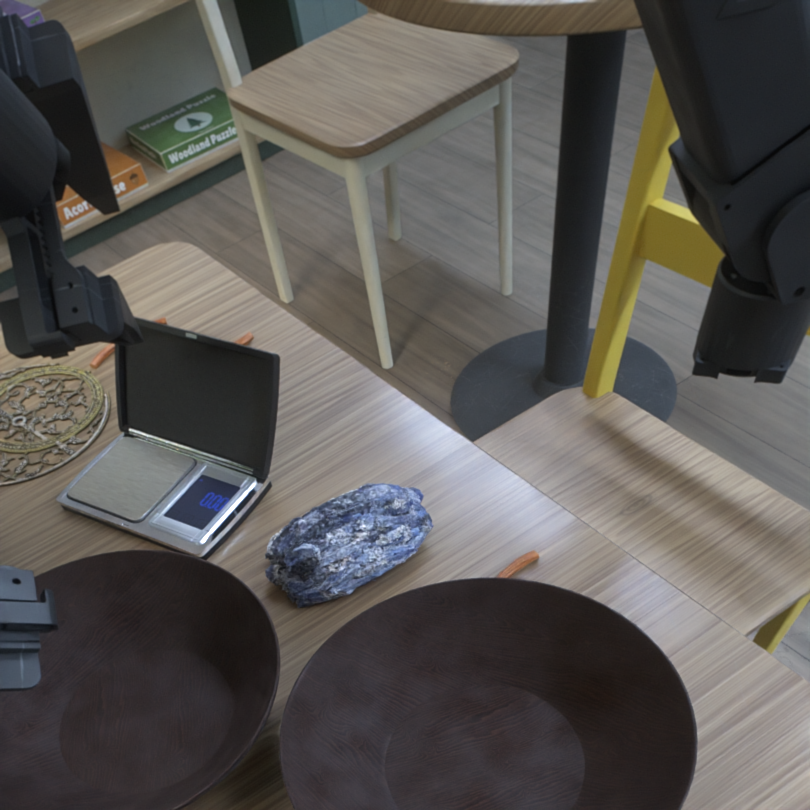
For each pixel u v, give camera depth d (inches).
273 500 17.75
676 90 12.13
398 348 63.69
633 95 76.89
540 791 13.54
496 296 65.15
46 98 13.17
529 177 72.64
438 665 14.55
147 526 17.46
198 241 74.92
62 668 15.75
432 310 65.39
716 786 13.25
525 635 14.07
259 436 17.12
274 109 49.40
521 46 84.42
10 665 11.77
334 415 18.81
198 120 76.66
